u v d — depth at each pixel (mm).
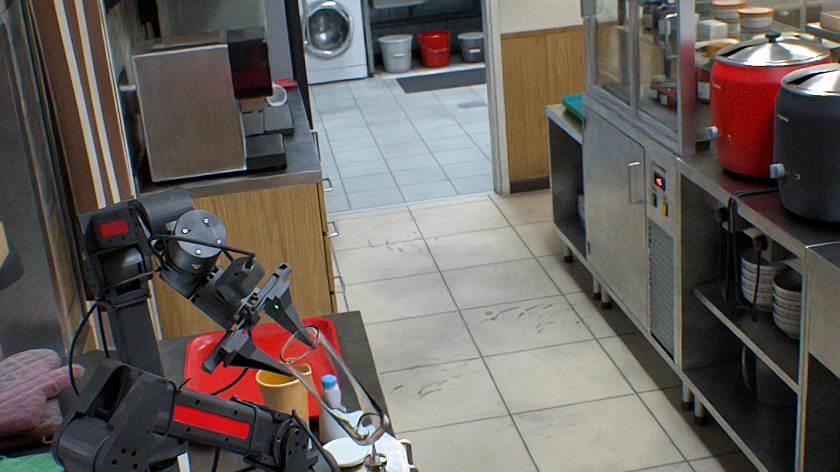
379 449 1833
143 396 1061
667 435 3445
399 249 5228
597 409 3639
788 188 2656
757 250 2796
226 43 3365
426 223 5548
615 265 4008
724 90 2943
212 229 1272
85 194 2054
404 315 4500
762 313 3146
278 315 1358
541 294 4579
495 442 3500
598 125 3988
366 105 8157
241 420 1198
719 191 2961
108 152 2105
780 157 2654
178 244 1246
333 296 3608
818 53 2881
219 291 1304
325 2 8791
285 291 1334
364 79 9061
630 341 4092
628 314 3935
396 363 4093
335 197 6092
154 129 3402
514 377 3906
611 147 3869
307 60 8949
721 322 3432
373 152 6905
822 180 2557
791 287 3022
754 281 3109
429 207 5783
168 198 1333
